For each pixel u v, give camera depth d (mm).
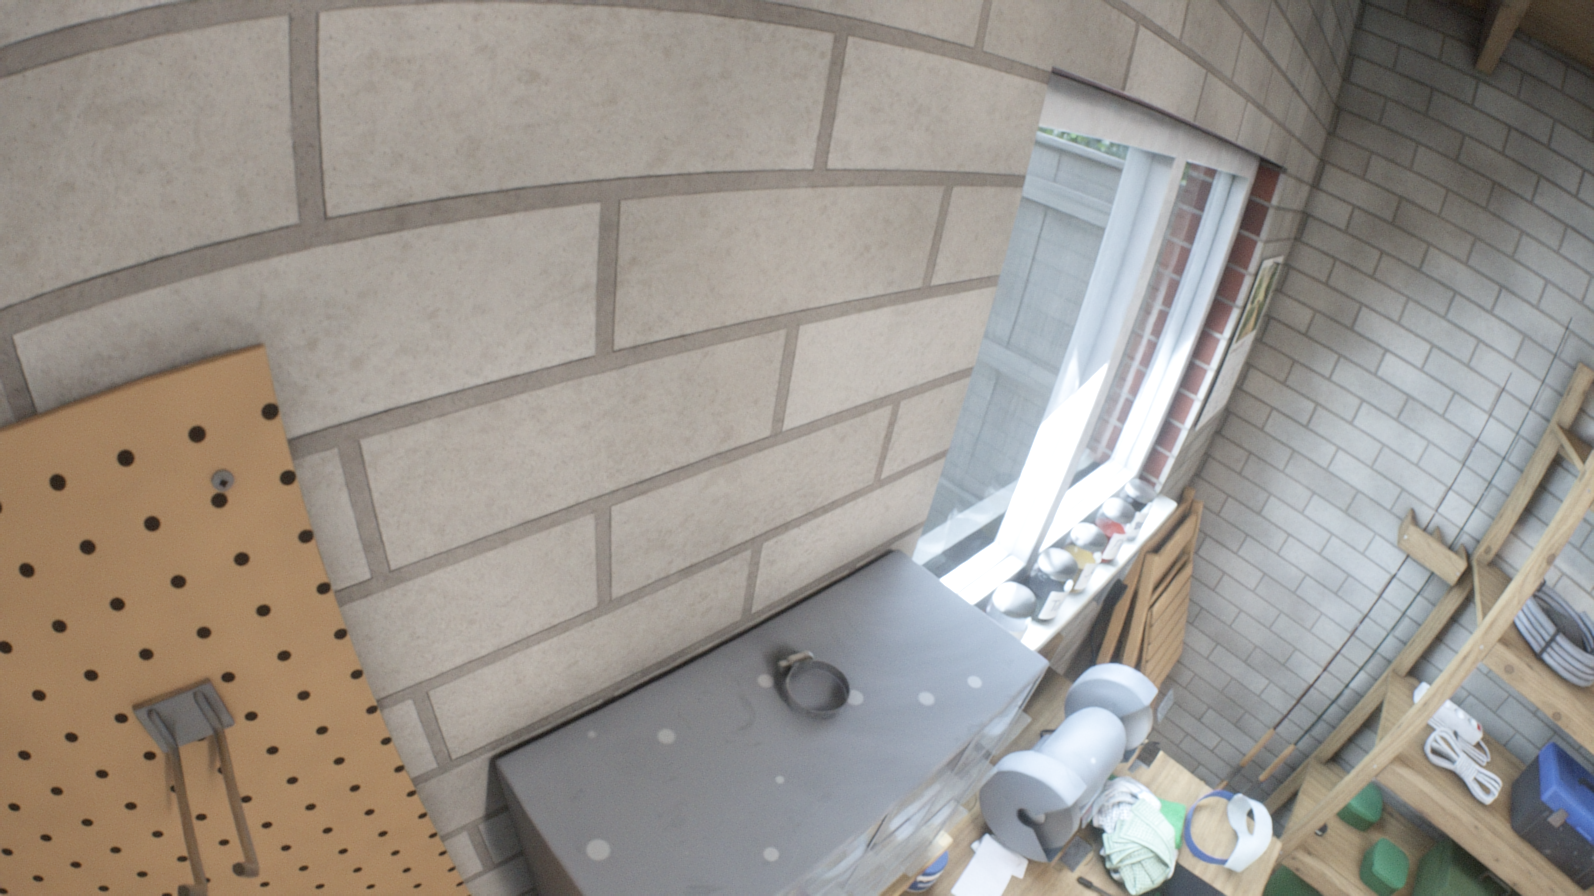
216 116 146
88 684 167
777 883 335
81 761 171
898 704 448
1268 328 1571
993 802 993
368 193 192
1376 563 1461
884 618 514
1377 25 1056
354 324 212
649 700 426
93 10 102
